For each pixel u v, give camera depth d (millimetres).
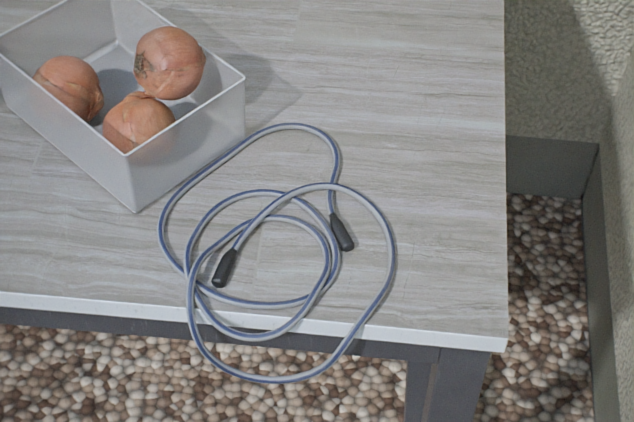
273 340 1079
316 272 1061
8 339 1945
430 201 1124
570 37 1874
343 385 1900
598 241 1994
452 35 1290
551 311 2013
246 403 1873
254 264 1066
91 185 1125
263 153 1161
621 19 1835
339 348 1024
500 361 1941
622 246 1784
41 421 1843
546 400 1893
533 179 2165
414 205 1120
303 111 1203
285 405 1872
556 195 2194
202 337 1087
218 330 1074
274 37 1280
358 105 1211
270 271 1061
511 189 2194
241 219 1102
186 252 1056
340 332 1038
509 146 2100
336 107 1209
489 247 1087
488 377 1919
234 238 1086
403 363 1932
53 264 1060
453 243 1089
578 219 2157
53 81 1117
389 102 1216
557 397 1898
